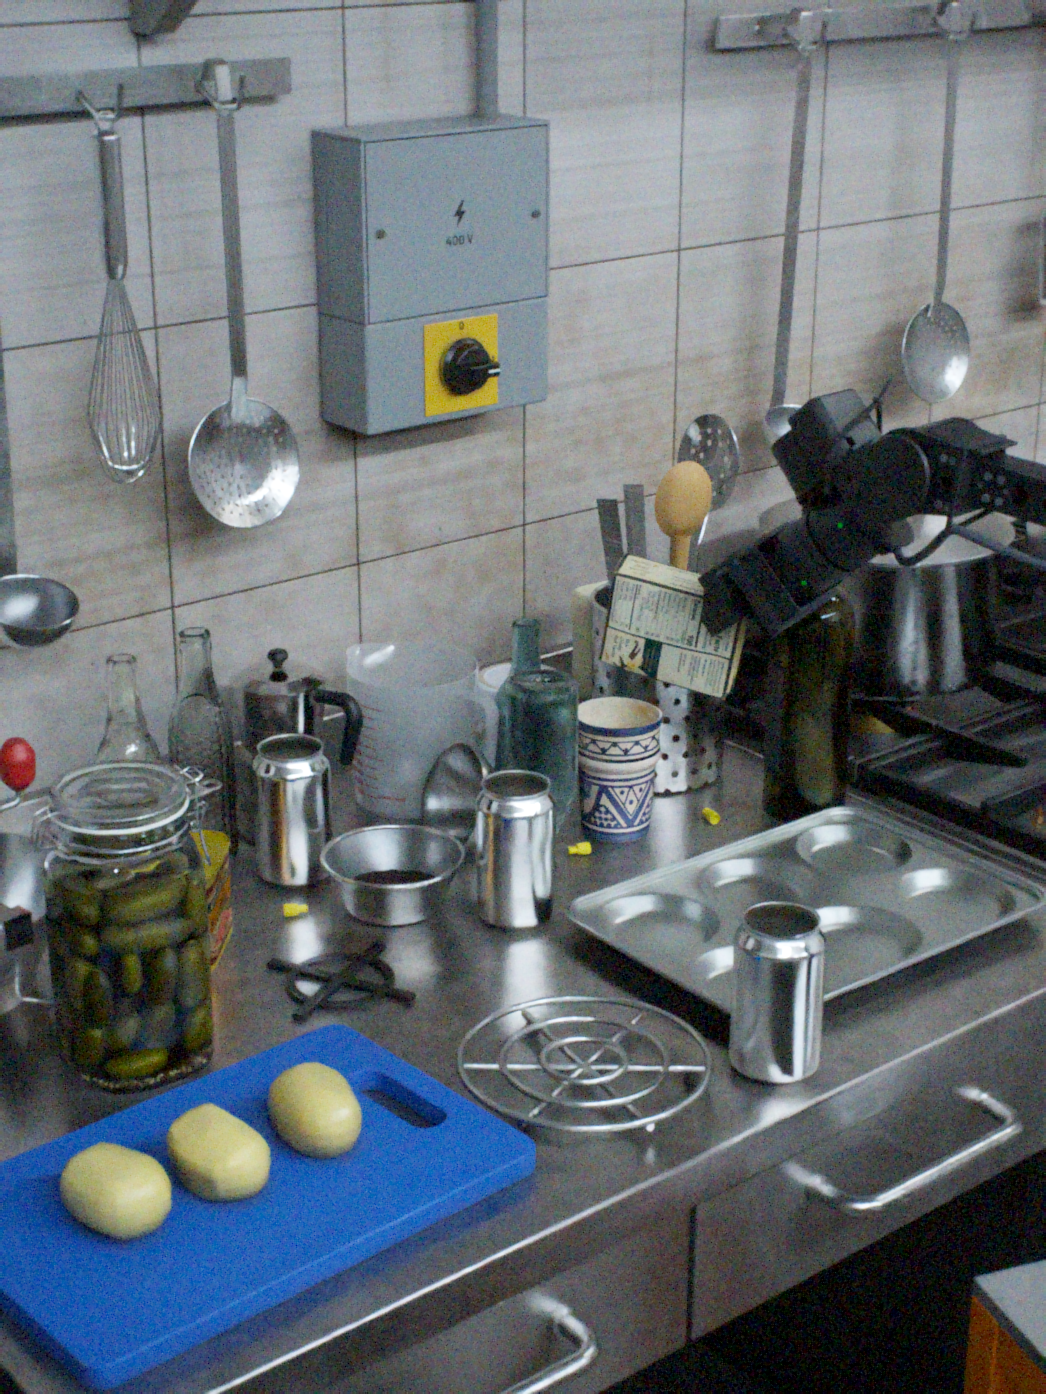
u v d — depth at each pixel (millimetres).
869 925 1789
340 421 1969
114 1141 1465
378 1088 1556
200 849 1746
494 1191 1437
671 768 2034
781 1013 1533
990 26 2372
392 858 1864
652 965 1688
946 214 2361
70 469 1845
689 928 1790
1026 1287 1574
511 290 1995
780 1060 1547
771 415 2311
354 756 2002
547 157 1977
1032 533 2452
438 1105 1507
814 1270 1664
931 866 1865
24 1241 1360
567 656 2243
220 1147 1389
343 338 1934
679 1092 1556
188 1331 1284
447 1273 1359
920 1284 2125
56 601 1793
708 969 1713
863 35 2254
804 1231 1641
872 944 1763
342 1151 1440
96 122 1700
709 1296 1588
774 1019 1535
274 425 1891
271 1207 1394
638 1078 1574
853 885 1831
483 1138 1468
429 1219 1401
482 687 2069
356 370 1930
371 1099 1547
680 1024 1610
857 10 2239
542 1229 1402
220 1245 1356
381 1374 1390
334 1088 1448
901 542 1613
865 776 2053
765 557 1665
